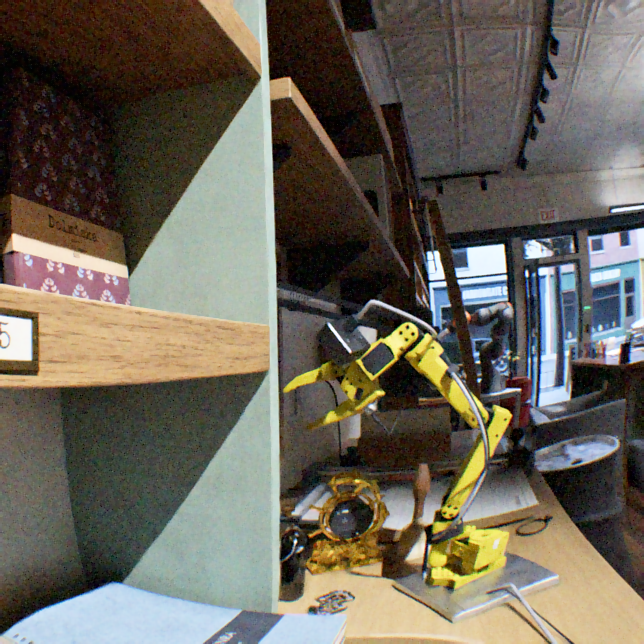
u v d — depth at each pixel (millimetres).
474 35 3263
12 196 354
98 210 460
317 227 1057
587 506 1124
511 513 616
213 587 403
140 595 392
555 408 2655
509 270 6313
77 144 453
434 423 1420
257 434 421
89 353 216
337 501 653
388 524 728
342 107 1239
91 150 473
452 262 2899
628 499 2002
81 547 463
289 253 1261
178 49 440
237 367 364
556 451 1531
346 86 1133
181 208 487
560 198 6082
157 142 511
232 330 362
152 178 505
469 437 1524
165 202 494
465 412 514
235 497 416
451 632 339
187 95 509
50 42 408
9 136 369
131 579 434
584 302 5688
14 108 377
